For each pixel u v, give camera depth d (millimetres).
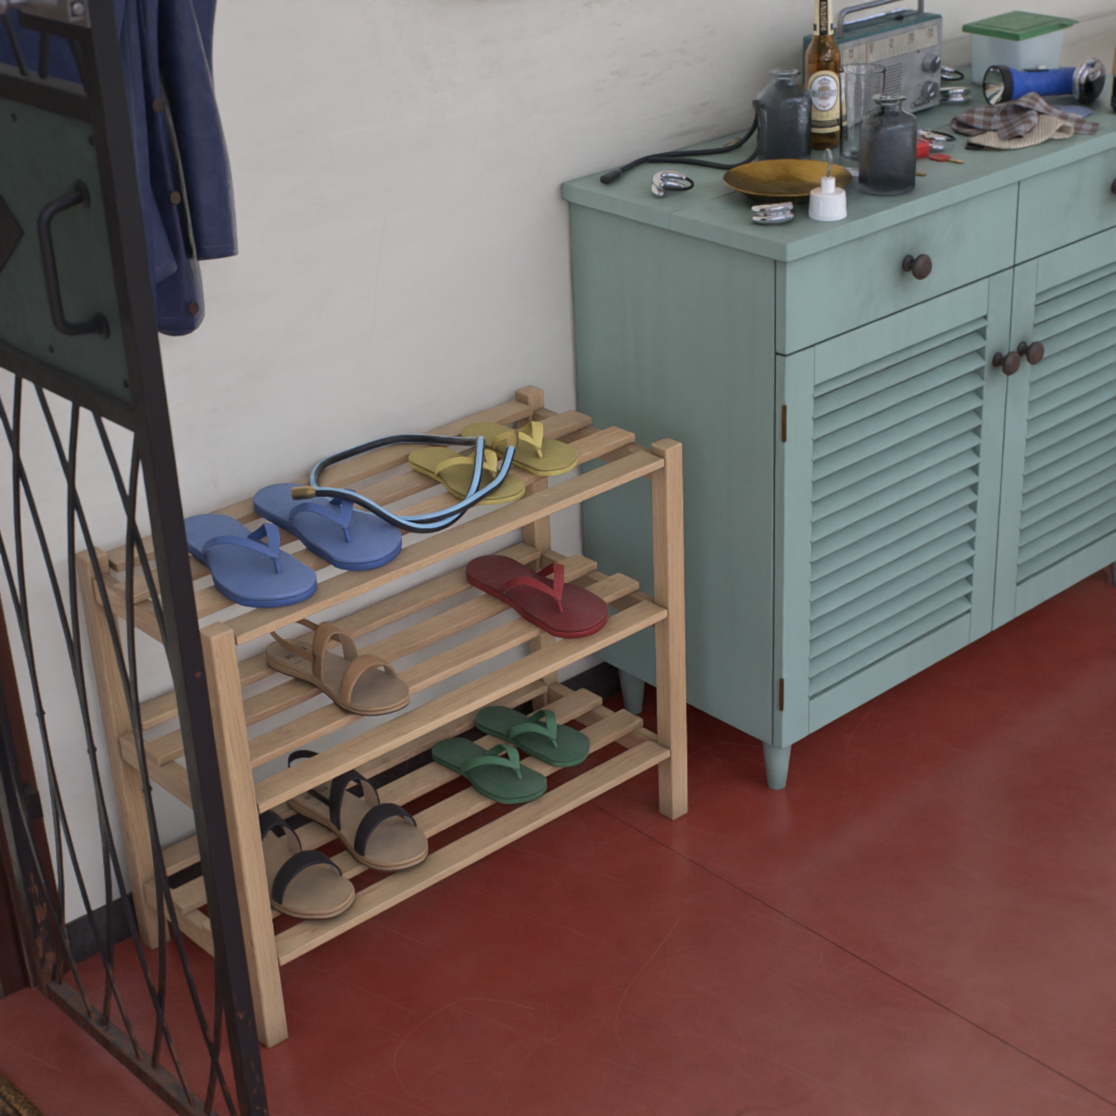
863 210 2544
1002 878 2662
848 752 2957
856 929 2579
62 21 1622
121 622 2468
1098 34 3463
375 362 2610
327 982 2530
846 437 2667
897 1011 2431
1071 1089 2293
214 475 2493
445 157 2580
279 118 2391
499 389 2773
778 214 2497
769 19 2901
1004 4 3260
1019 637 3242
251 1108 2107
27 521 2333
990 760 2921
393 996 2500
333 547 2341
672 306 2648
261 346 2479
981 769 2900
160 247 2198
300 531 2384
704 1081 2335
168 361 2395
